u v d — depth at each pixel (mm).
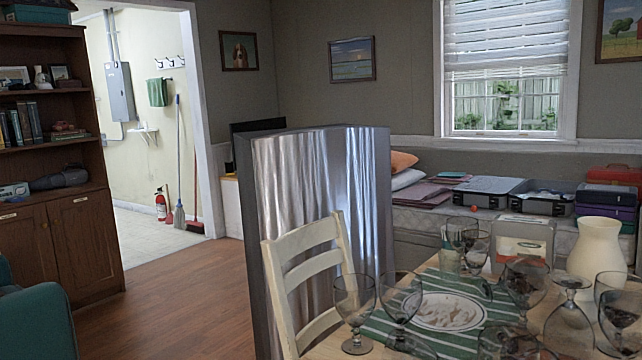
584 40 2936
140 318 2785
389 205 1723
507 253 1289
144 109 4910
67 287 2862
